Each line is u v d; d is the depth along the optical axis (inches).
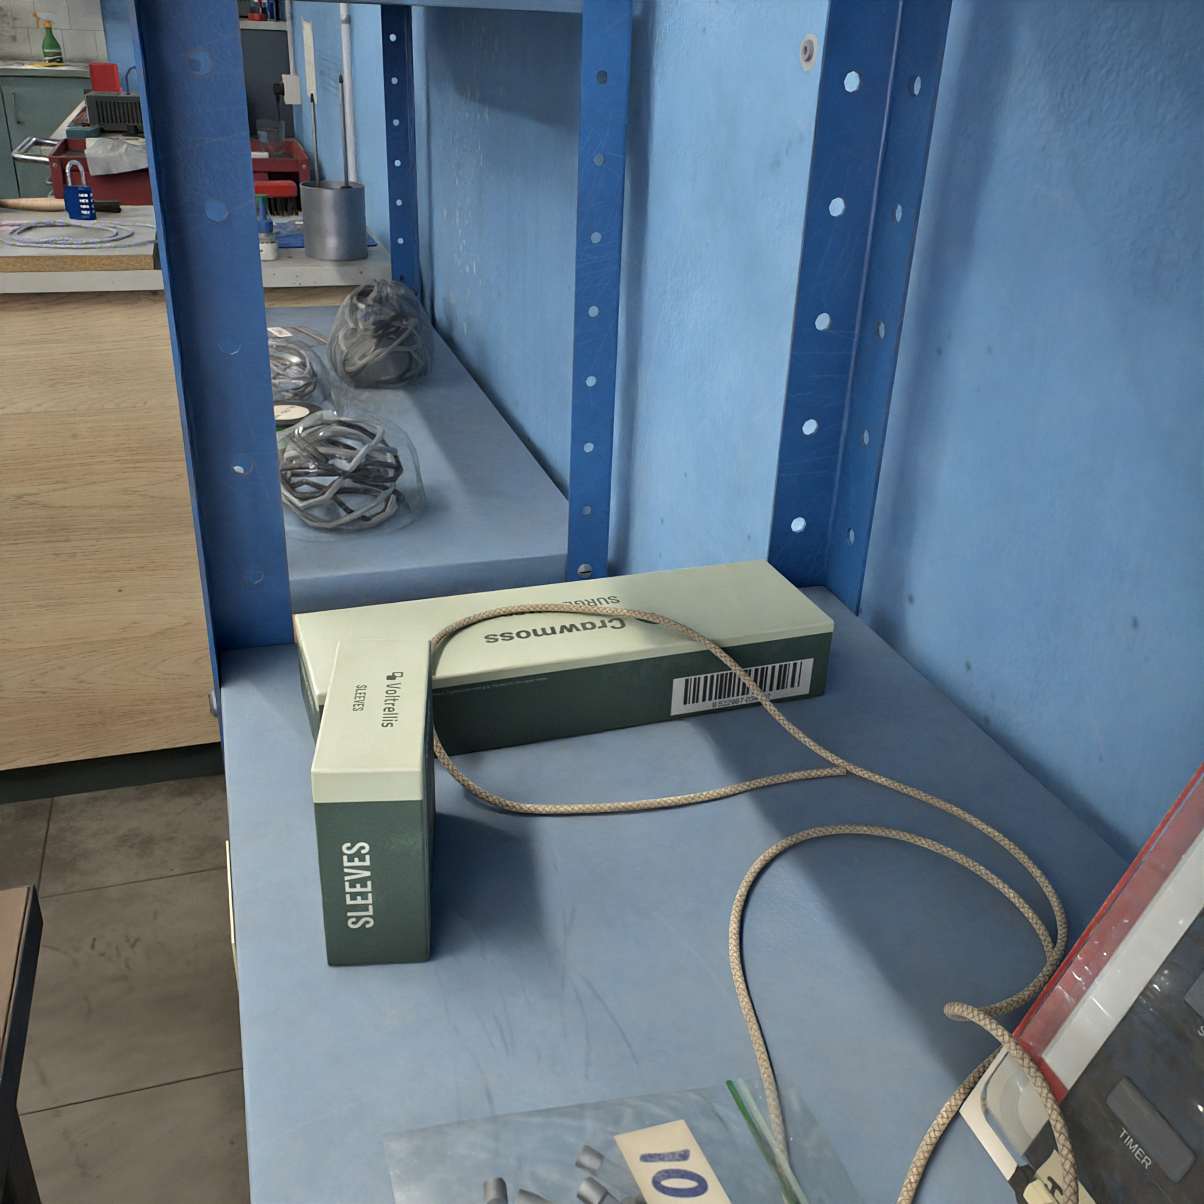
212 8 16.18
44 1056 58.27
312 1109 11.95
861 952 14.27
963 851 16.11
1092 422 17.12
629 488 37.35
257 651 20.31
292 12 132.23
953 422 20.38
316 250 67.55
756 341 27.47
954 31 19.25
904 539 22.26
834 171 19.95
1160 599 16.21
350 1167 11.37
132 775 78.00
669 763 17.74
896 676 20.39
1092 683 17.69
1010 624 19.44
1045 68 17.31
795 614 19.22
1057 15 16.96
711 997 13.52
